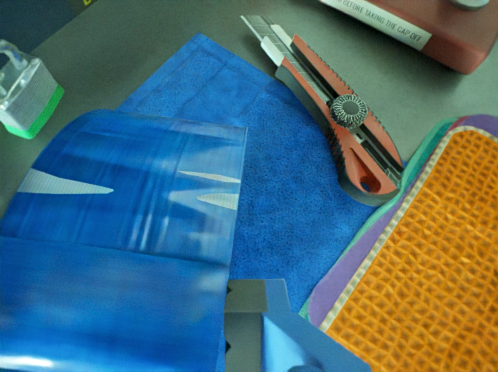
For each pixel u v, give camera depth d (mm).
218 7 291
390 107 264
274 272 214
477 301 205
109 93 257
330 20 291
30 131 234
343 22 291
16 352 71
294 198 231
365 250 216
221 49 271
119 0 289
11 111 214
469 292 207
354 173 223
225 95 256
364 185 236
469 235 219
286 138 246
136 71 265
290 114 253
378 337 196
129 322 72
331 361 61
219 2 292
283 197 231
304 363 65
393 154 229
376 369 190
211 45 272
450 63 266
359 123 229
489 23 257
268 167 238
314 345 66
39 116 236
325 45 282
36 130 238
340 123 231
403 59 280
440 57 267
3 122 231
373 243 217
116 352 71
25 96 219
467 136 248
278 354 73
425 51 270
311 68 254
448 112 264
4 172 233
